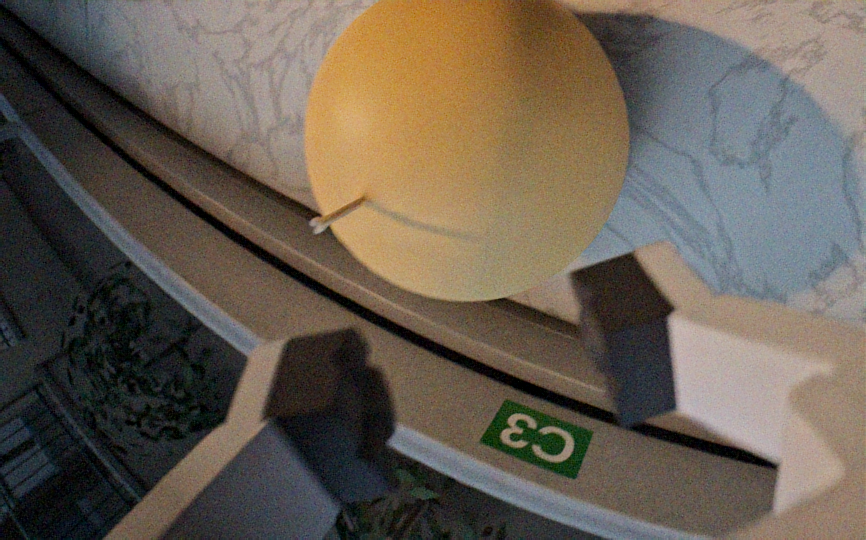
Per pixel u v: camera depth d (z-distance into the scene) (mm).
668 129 190
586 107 125
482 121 108
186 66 246
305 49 219
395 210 105
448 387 186
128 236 189
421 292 126
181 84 251
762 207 190
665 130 191
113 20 261
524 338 212
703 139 188
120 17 257
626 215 202
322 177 111
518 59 116
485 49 113
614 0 183
